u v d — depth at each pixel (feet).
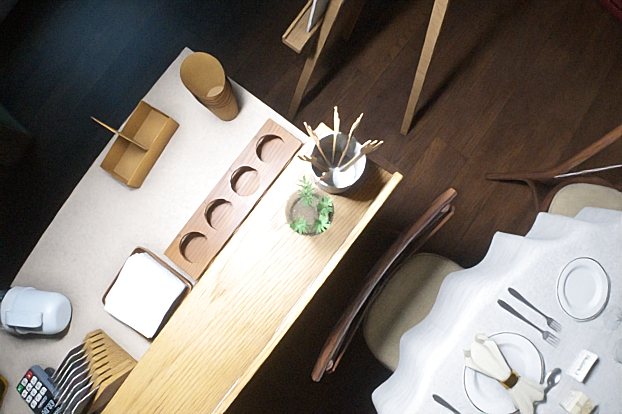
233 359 1.690
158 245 2.353
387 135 5.220
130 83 5.288
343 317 2.179
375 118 5.240
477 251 5.090
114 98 5.270
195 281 2.335
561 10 5.396
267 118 2.419
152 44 5.337
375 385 4.947
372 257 5.085
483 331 2.562
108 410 1.668
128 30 5.359
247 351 1.693
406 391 2.756
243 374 1.599
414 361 2.778
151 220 2.366
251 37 5.339
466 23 5.362
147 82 5.288
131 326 2.164
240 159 2.211
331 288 5.051
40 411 2.126
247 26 5.354
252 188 2.355
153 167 2.393
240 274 1.721
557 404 2.512
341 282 5.058
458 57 5.316
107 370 2.023
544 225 3.084
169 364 1.688
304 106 5.254
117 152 2.324
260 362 1.594
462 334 2.561
